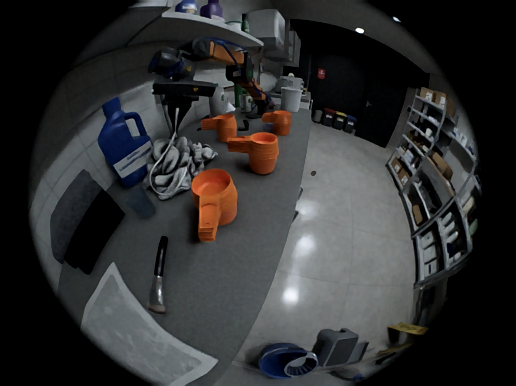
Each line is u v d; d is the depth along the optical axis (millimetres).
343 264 940
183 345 94
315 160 1965
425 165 864
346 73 2048
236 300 172
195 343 105
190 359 73
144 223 260
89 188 155
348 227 1192
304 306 735
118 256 191
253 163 350
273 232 261
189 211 291
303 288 841
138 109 363
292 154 448
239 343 115
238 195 325
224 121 430
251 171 384
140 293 150
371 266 870
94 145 240
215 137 536
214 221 169
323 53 1886
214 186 246
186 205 302
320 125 3118
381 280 741
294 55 1273
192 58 207
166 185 321
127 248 210
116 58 130
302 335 554
